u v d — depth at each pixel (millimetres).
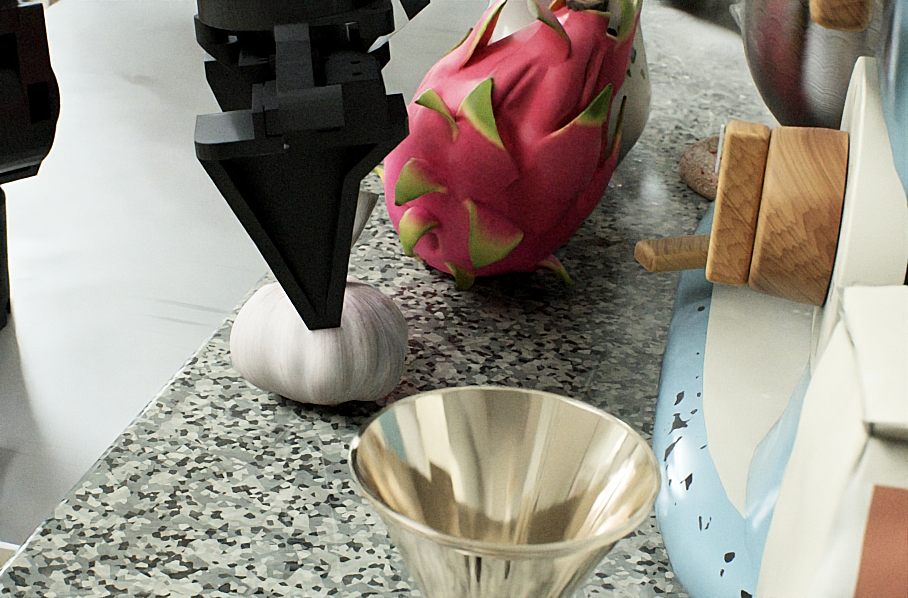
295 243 518
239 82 554
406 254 626
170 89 1034
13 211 851
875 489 276
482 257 612
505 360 599
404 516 306
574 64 614
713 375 519
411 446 344
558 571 309
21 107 674
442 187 613
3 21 663
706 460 474
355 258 667
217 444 533
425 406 346
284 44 484
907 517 277
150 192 886
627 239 703
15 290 771
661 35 977
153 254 817
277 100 440
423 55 1128
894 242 374
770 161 401
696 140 819
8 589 455
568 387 584
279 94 441
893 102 375
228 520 495
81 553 473
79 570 466
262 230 505
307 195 510
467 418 350
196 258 816
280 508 503
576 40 616
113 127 969
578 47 615
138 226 845
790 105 552
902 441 274
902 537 277
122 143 947
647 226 717
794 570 295
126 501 499
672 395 517
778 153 401
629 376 594
